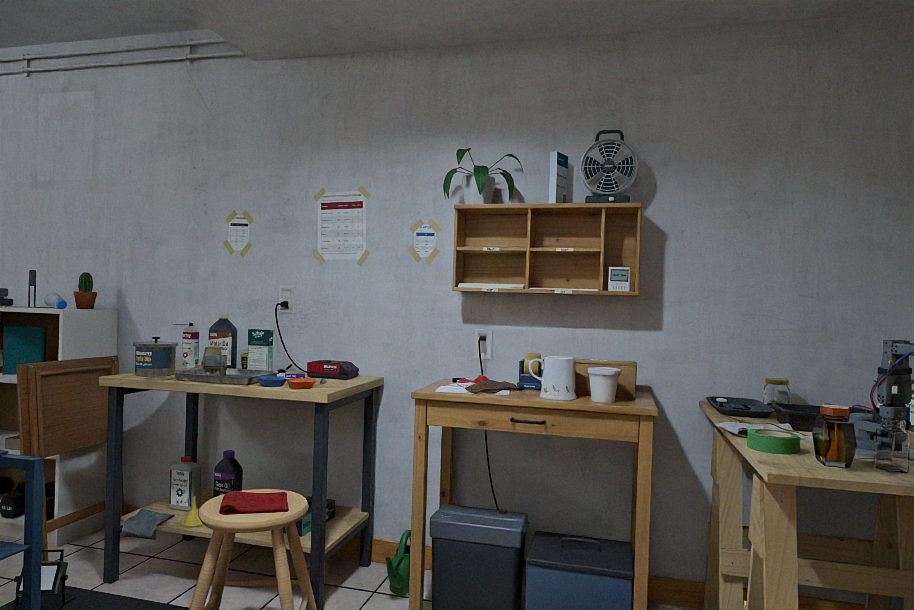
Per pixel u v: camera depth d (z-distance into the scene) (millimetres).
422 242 2417
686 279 2173
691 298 2169
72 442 2502
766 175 2108
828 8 2005
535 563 1916
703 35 2159
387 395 2454
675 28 2182
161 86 2720
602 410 1837
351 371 2342
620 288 2102
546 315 2296
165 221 2715
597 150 2250
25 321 2890
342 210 2502
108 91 2790
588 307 2258
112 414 2197
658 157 2197
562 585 1902
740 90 2129
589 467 2257
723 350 2143
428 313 2411
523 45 2317
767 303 2108
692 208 2168
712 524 2011
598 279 2231
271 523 1615
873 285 2028
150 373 2225
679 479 2179
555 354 2288
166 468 2714
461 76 2378
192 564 2382
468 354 2371
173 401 2705
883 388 1339
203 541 2609
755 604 1455
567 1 2014
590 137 2256
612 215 2219
